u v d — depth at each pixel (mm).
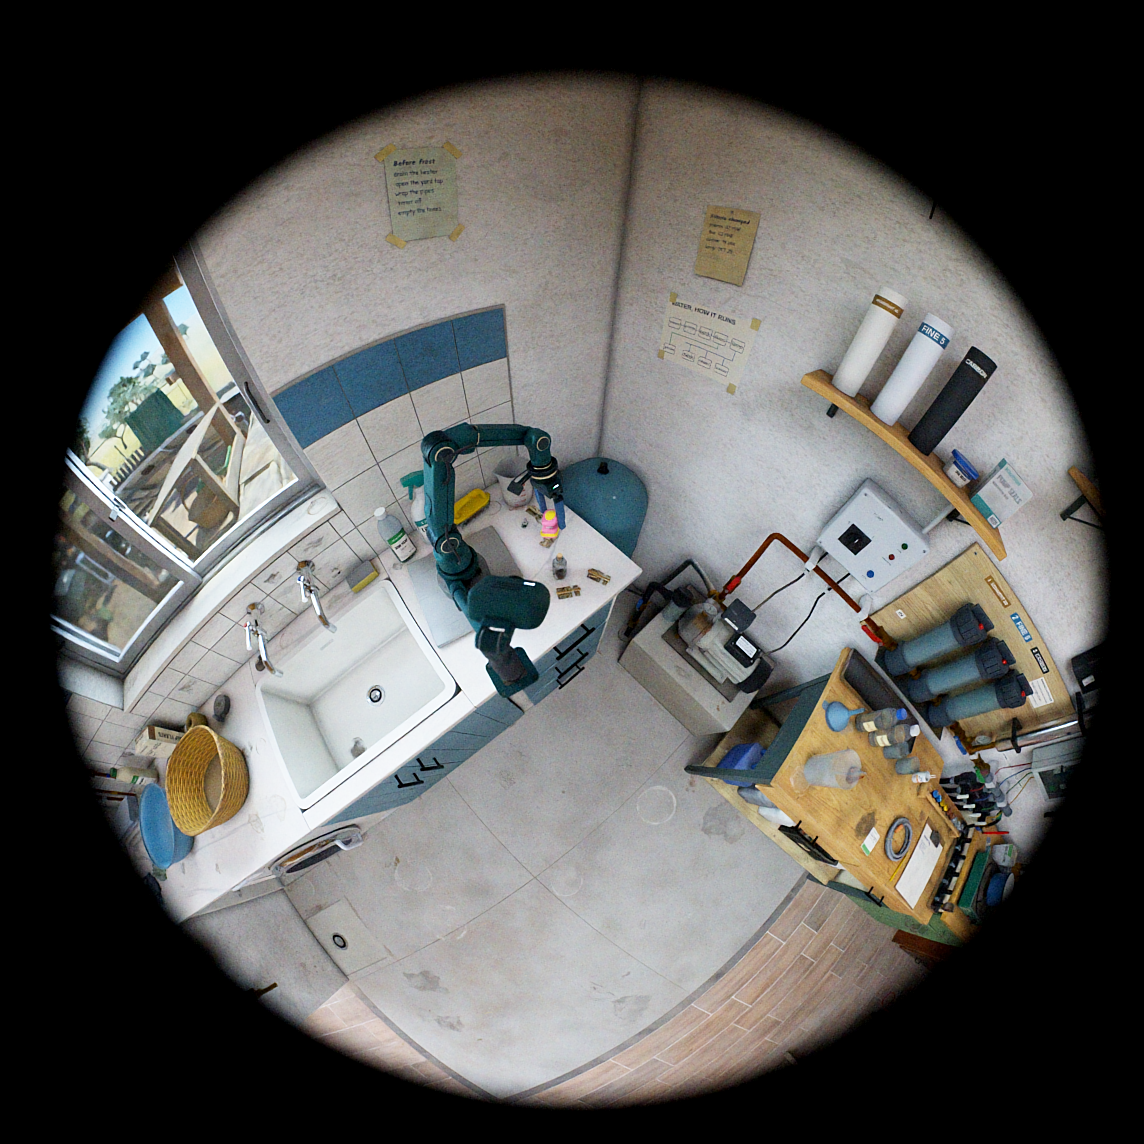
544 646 788
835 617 900
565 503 1111
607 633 1750
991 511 284
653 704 1560
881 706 765
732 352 657
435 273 423
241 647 629
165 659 391
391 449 693
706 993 684
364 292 362
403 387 592
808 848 937
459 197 297
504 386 797
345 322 385
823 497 724
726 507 1043
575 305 713
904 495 517
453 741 879
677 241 500
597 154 304
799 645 1113
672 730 1492
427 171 213
